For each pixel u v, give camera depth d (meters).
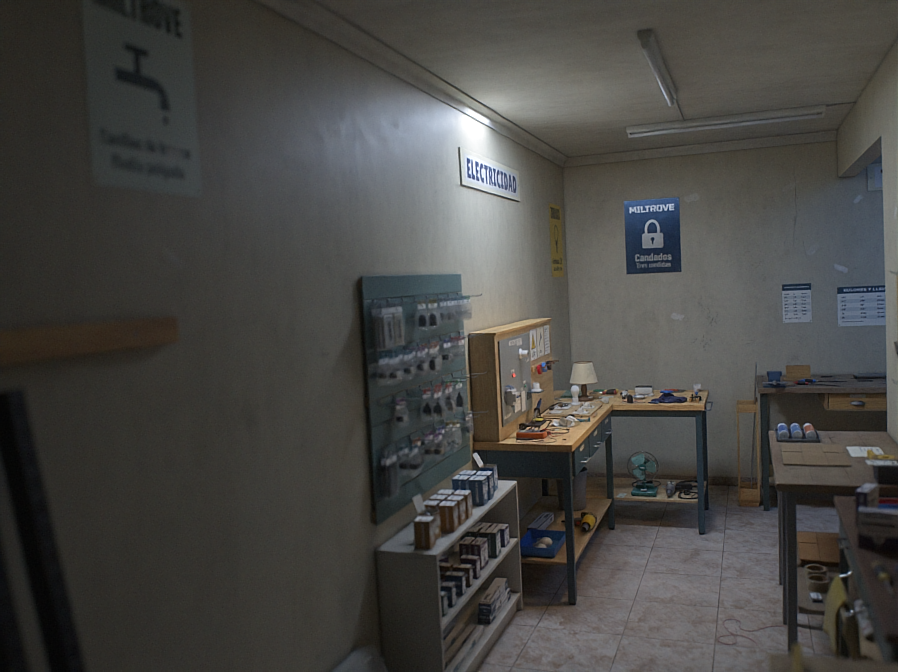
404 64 3.433
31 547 1.535
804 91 4.441
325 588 2.765
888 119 3.752
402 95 3.516
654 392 5.696
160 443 2.011
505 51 3.397
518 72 3.754
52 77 1.715
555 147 5.976
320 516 2.749
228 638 2.244
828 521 5.257
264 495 2.437
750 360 6.163
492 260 4.694
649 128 5.215
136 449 1.930
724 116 5.041
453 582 3.376
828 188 5.864
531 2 2.804
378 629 3.144
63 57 1.744
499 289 4.810
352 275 3.025
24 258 1.638
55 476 1.697
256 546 2.388
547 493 5.514
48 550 1.541
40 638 1.643
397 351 3.267
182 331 2.103
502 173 4.897
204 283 2.195
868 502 2.696
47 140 1.700
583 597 4.255
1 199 1.588
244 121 2.390
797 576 3.606
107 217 1.861
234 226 2.331
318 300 2.780
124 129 1.917
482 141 4.579
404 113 3.531
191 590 2.103
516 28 3.090
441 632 3.059
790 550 3.252
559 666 3.502
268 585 2.440
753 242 6.086
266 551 2.437
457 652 3.461
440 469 3.767
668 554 4.831
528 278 5.454
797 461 3.533
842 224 5.850
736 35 3.313
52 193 1.710
